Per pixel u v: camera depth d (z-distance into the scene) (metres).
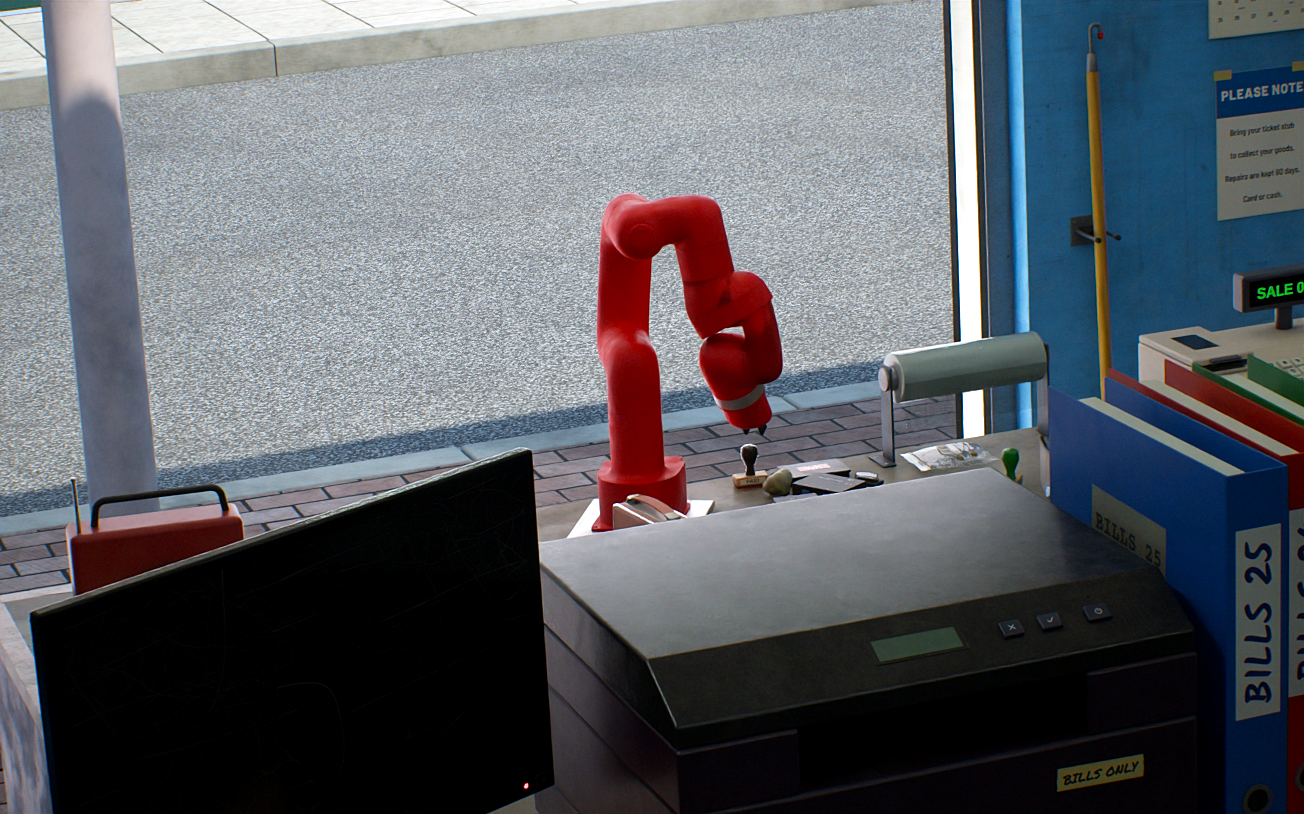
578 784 2.640
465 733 2.567
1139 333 6.736
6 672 4.770
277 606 2.412
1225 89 6.667
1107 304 6.604
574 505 5.218
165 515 4.836
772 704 2.420
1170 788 2.549
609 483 5.037
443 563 2.523
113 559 4.782
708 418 8.861
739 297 4.966
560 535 5.081
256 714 2.414
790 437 8.661
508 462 2.555
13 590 7.817
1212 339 5.251
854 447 8.547
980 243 6.680
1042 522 2.685
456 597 2.538
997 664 2.475
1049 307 6.649
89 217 7.862
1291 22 6.680
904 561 2.613
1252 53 6.671
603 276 5.096
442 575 2.524
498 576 2.566
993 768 2.489
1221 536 2.527
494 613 2.569
